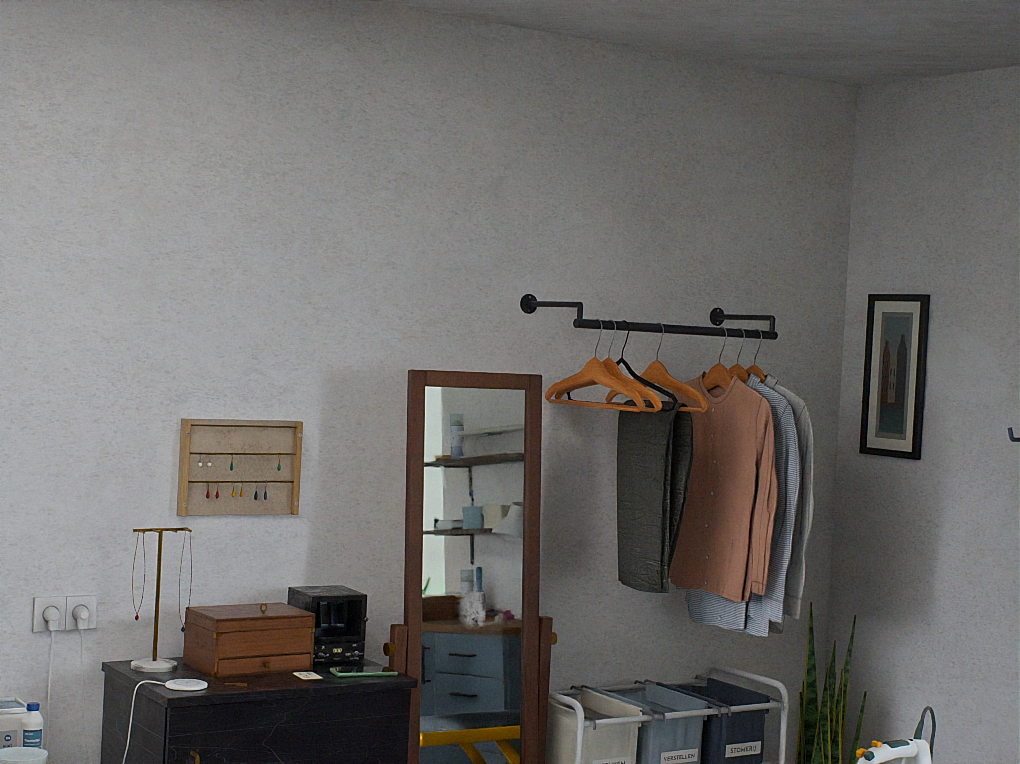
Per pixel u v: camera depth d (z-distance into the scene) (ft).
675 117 16.135
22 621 12.865
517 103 15.129
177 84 13.345
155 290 13.327
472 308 14.971
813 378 17.295
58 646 13.031
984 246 15.967
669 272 16.186
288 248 13.949
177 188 13.387
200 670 13.006
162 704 12.098
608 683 16.018
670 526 14.925
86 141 12.960
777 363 17.011
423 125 14.603
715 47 15.604
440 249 14.758
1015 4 13.093
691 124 16.247
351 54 14.184
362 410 14.407
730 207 16.569
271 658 13.072
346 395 14.314
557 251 15.449
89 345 13.051
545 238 15.369
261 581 13.959
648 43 15.579
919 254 16.655
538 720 14.436
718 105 16.422
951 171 16.341
